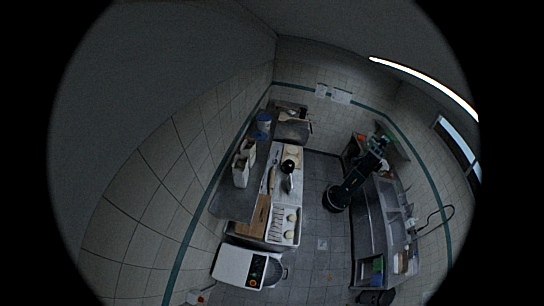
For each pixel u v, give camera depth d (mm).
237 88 801
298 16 556
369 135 2216
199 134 519
